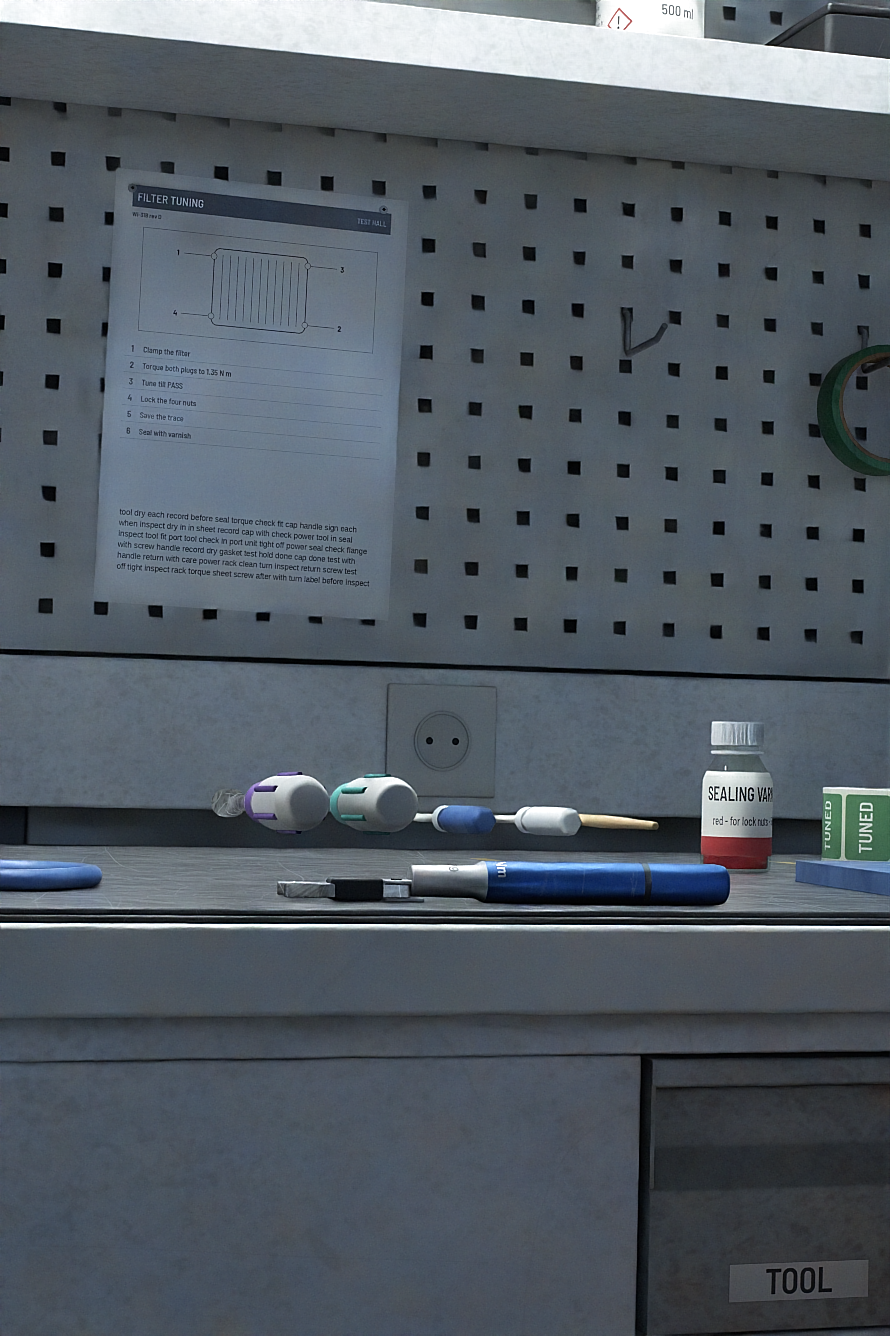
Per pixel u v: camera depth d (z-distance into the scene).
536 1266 1.265
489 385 2.024
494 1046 1.261
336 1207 1.237
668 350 2.069
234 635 1.961
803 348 2.103
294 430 1.976
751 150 2.028
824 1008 1.264
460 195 2.021
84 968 1.158
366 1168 1.241
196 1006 1.173
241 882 1.421
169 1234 1.213
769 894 1.427
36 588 1.918
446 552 2.012
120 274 1.939
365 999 1.196
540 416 2.036
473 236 2.023
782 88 1.854
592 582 2.046
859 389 2.117
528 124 1.961
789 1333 1.305
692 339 2.075
